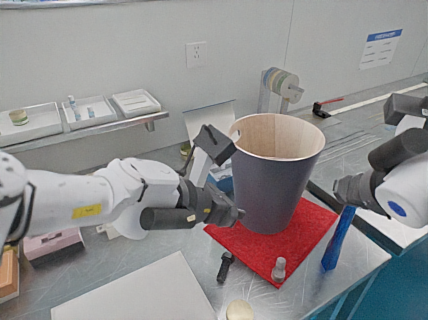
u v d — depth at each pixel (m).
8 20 0.727
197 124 0.987
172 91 1.061
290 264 0.701
